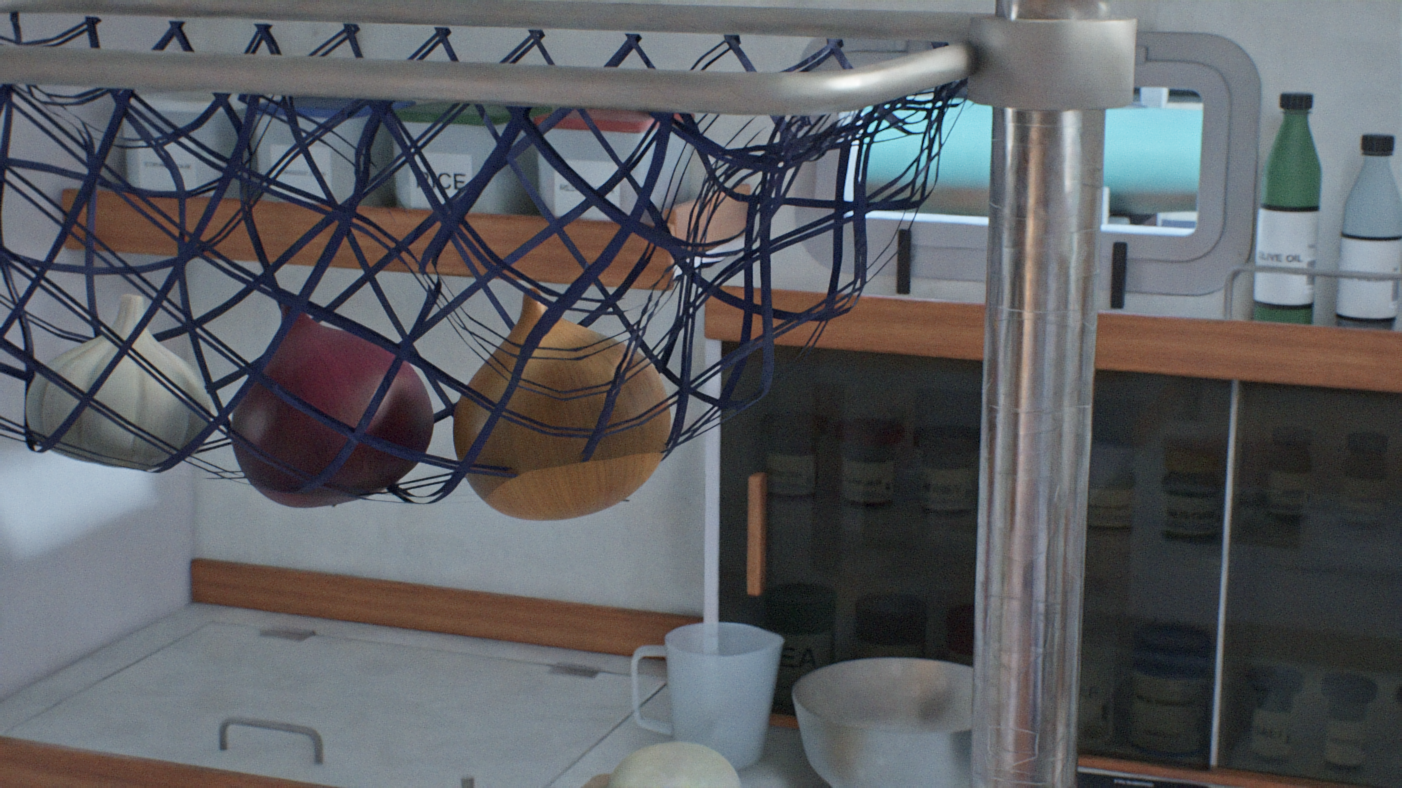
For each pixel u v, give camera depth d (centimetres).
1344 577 266.6
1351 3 254.2
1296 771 261.0
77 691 283.4
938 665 262.2
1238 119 260.0
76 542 292.8
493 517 302.4
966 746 242.2
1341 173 258.0
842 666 261.4
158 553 310.4
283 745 266.3
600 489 72.0
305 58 58.9
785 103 55.0
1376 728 268.7
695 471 291.4
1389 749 267.8
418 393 76.3
